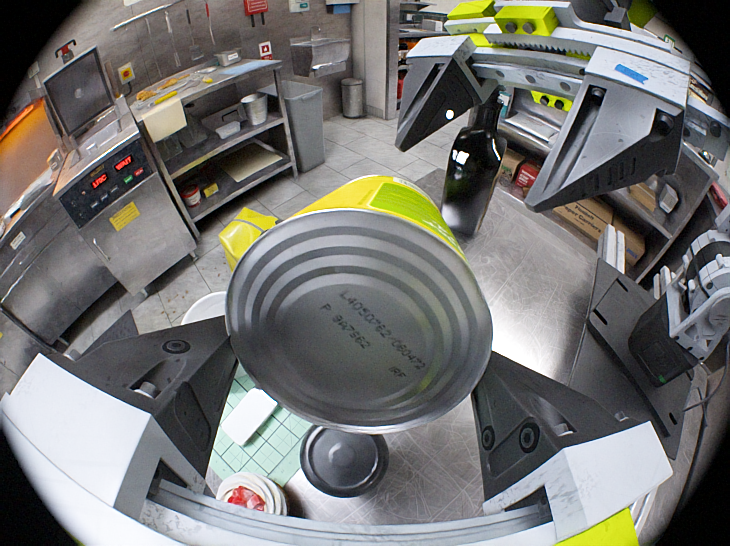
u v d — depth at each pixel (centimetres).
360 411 8.7
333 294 7.0
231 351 8.2
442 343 7.3
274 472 23.1
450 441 25.2
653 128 5.2
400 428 8.9
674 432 16.5
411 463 24.0
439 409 8.3
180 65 133.9
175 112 107.4
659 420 17.7
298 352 8.0
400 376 7.9
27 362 82.1
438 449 24.7
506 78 11.8
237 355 8.4
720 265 10.6
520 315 33.6
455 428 25.9
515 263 38.7
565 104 11.3
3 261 59.2
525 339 31.5
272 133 202.7
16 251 66.1
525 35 8.8
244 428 24.7
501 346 31.2
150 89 131.0
